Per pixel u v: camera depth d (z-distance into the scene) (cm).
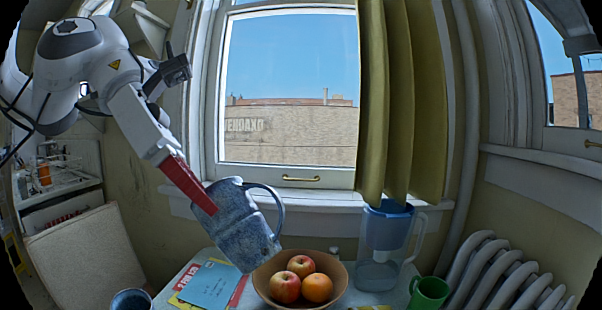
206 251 55.7
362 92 51.4
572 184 12.1
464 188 48.0
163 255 68.8
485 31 38.1
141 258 71.8
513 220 31.9
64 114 12.8
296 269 41.8
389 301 36.6
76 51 9.8
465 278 31.0
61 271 15.1
